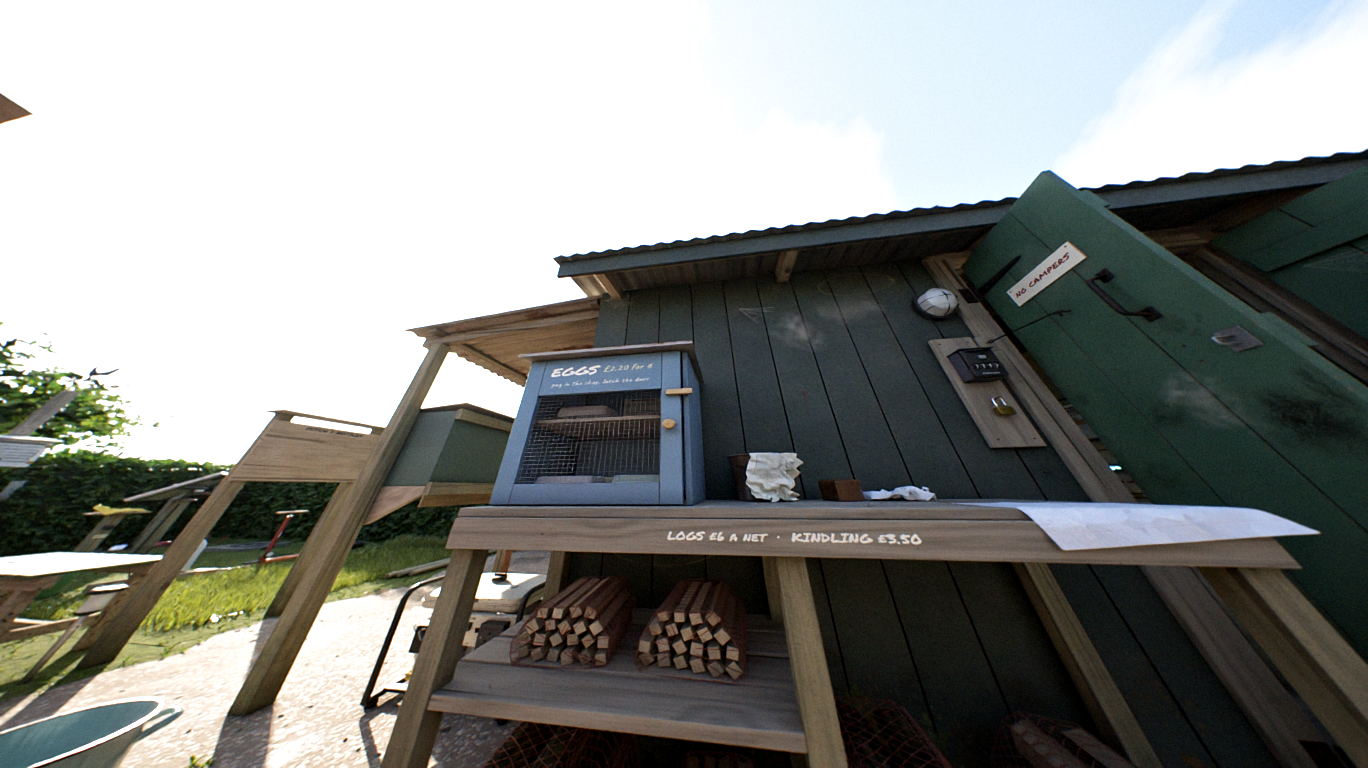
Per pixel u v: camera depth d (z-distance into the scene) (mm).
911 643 690
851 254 1352
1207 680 597
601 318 1433
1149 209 1138
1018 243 947
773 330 1232
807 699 391
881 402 1000
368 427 2161
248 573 2385
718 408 1083
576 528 531
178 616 1627
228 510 4659
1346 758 512
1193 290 600
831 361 1113
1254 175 971
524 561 2810
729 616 574
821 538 465
